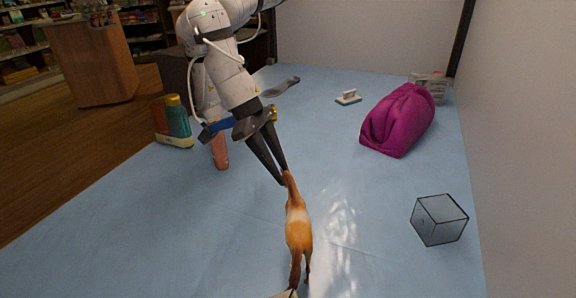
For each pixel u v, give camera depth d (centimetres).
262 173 82.5
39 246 61.9
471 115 89.2
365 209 69.3
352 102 118.5
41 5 401.0
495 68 73.2
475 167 74.3
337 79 144.1
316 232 64.0
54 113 321.7
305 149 92.1
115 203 73.5
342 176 80.1
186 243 62.4
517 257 42.4
